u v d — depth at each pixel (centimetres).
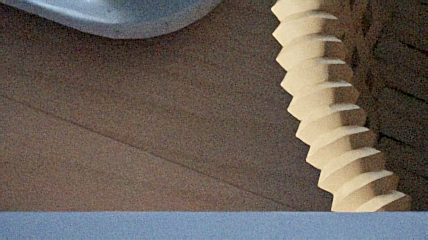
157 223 6.1
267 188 31.0
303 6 25.3
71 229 6.0
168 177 31.0
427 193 30.6
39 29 32.4
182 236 5.9
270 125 31.6
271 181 31.0
